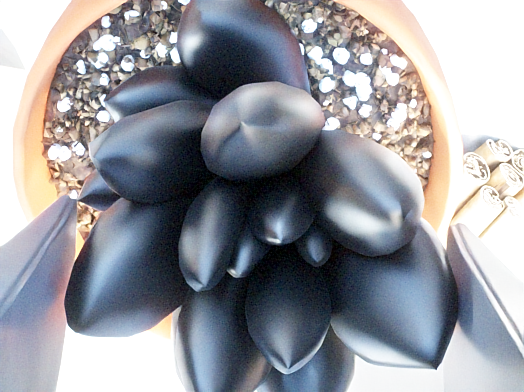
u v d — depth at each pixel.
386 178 0.201
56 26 0.235
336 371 0.229
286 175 0.216
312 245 0.213
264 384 0.229
